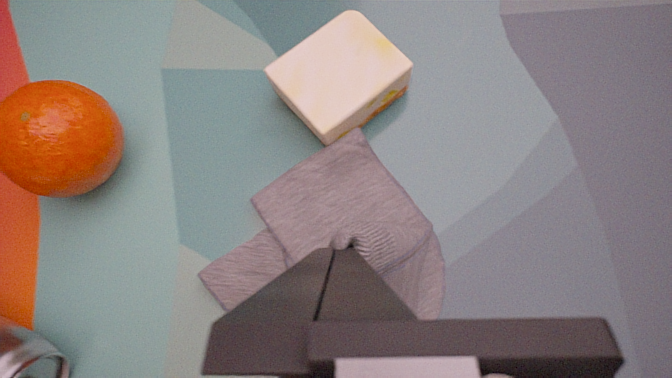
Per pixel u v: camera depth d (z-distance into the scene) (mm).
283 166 346
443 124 346
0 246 345
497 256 316
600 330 81
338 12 381
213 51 379
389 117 351
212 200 343
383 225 220
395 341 81
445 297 311
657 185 322
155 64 380
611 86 345
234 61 375
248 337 88
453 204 329
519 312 305
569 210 322
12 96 293
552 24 363
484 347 79
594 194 323
